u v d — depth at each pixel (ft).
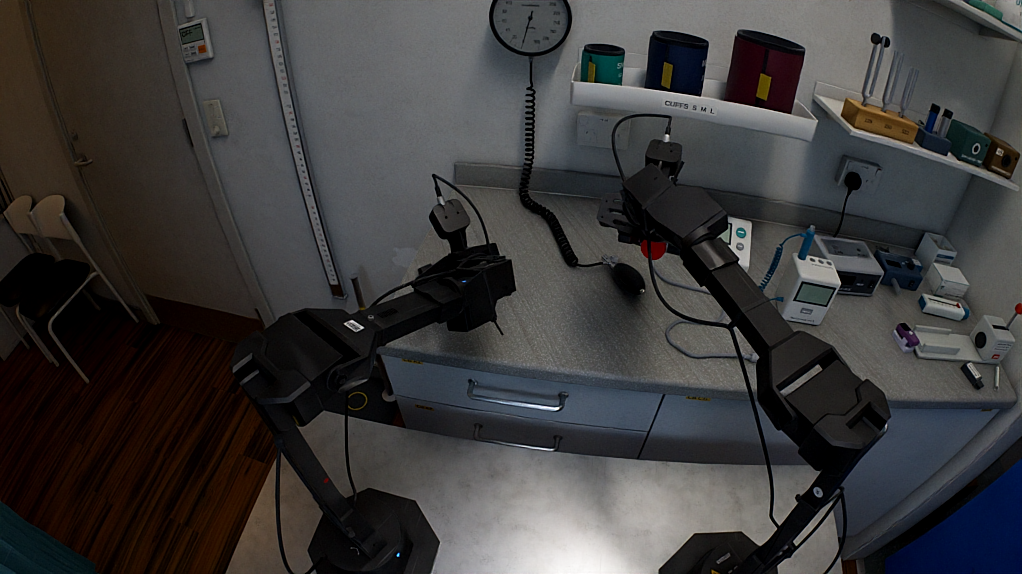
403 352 2.529
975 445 2.334
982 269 2.582
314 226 4.370
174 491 4.396
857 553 3.638
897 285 2.752
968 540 2.161
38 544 1.828
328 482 1.501
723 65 2.825
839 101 2.714
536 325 2.632
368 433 2.646
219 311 5.849
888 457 2.635
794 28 2.511
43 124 4.065
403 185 3.973
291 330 1.302
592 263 3.048
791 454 2.727
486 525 2.238
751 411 2.476
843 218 3.286
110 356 5.931
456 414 2.972
